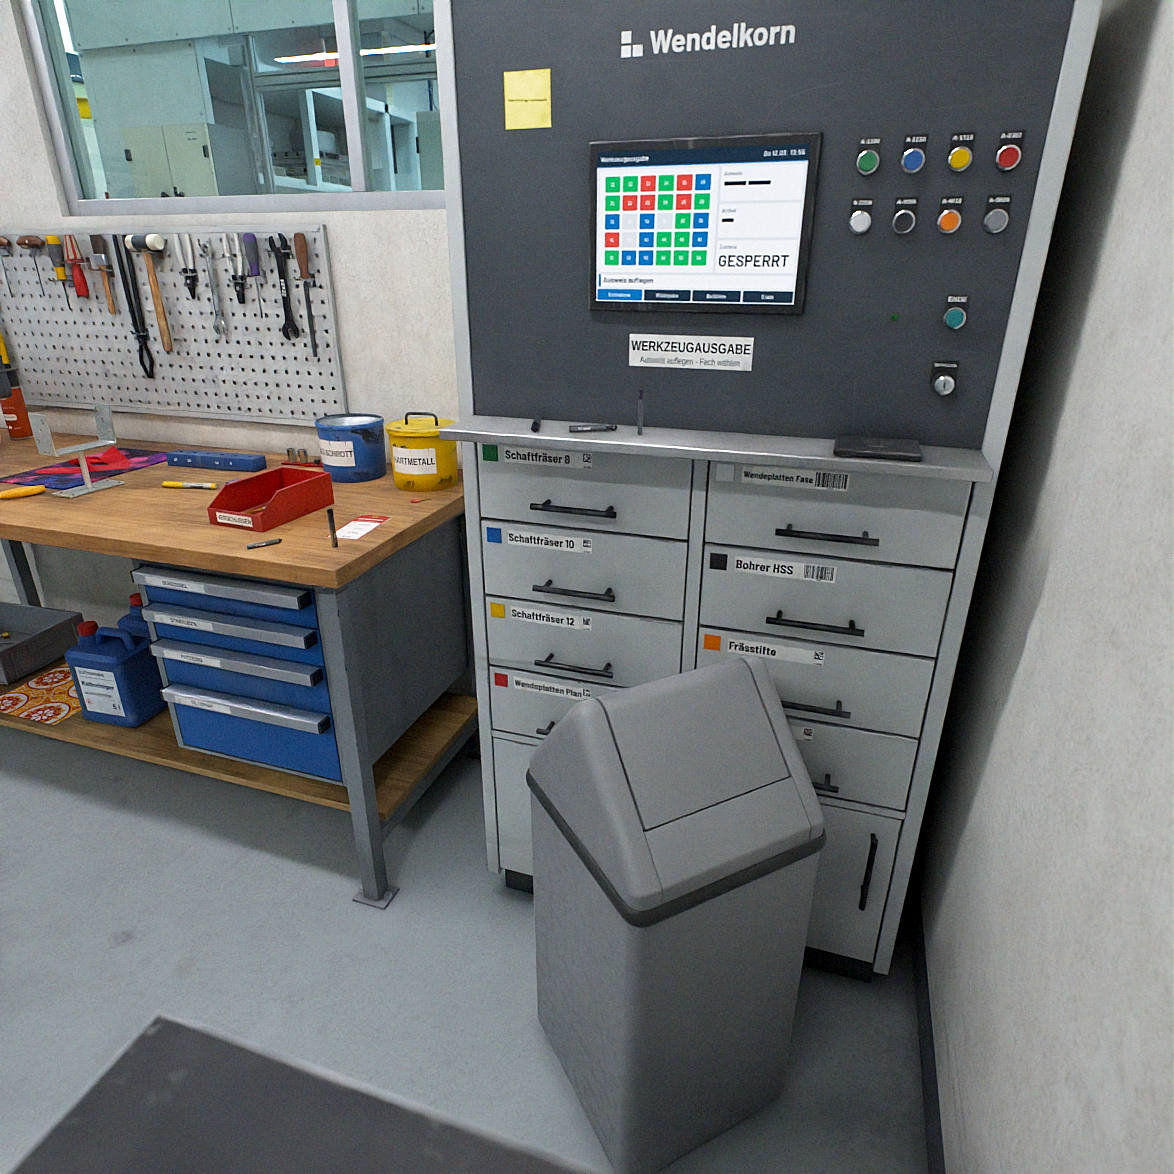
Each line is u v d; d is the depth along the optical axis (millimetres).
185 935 1750
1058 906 864
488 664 1587
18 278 2342
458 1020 1556
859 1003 1593
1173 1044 586
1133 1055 646
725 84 1067
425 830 2074
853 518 1231
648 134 1122
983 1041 1082
